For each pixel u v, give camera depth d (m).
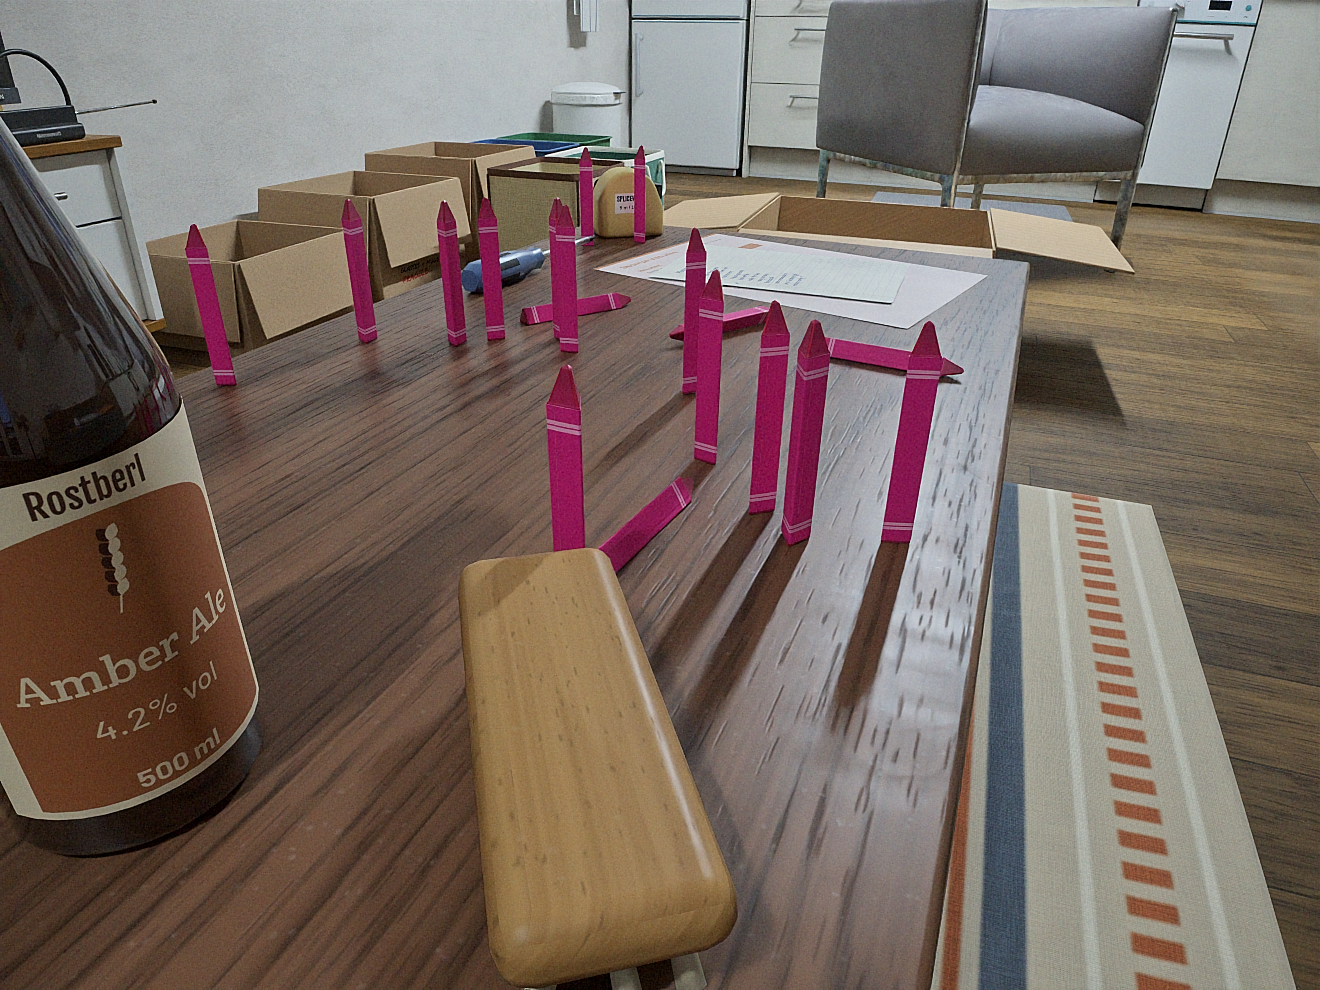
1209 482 1.313
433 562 0.341
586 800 0.183
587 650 0.228
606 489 0.398
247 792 0.235
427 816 0.229
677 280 0.743
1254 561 1.108
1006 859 0.690
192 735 0.214
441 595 0.321
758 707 0.269
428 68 2.734
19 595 0.175
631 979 0.177
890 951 0.196
